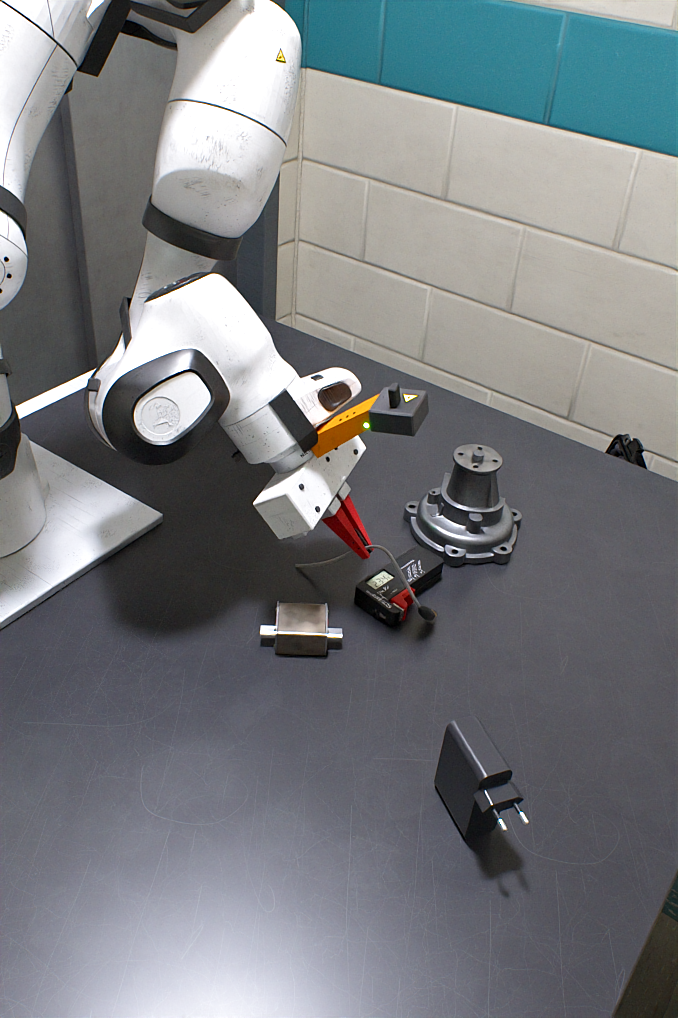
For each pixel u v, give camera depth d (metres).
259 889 0.689
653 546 1.058
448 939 0.668
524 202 1.894
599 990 0.646
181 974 0.635
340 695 0.846
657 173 1.709
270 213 2.155
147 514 1.021
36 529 0.977
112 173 1.825
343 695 0.846
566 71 1.720
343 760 0.788
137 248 1.967
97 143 1.764
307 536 1.029
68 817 0.726
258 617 0.920
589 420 2.046
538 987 0.645
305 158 2.173
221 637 0.895
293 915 0.674
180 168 0.757
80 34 0.765
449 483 1.019
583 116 1.741
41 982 0.624
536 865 0.721
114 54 1.712
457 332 2.146
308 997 0.628
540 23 1.708
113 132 1.785
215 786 0.758
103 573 0.956
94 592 0.933
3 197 0.729
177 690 0.837
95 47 0.790
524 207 1.899
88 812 0.731
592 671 0.893
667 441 1.956
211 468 1.121
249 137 0.754
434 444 1.199
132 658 0.865
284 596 0.947
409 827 0.740
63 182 1.779
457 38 1.815
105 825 0.723
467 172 1.939
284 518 0.841
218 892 0.685
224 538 1.016
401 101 1.952
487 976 0.648
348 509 0.905
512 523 1.031
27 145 0.770
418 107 1.935
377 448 1.182
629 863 0.728
